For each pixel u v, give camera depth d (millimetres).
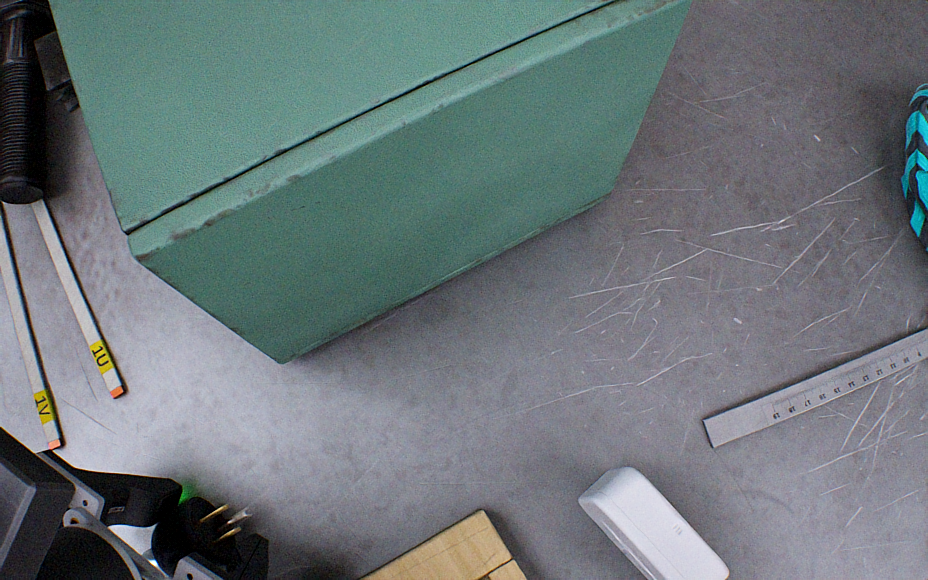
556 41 236
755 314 416
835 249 427
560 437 398
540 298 419
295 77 233
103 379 405
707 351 410
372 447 396
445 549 361
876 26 473
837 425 398
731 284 421
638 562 350
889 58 466
